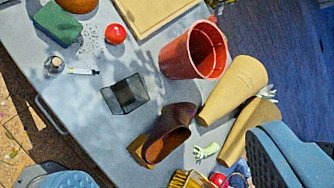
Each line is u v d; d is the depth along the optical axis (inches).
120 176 19.75
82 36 18.54
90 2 17.91
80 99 18.02
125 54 21.20
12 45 14.87
